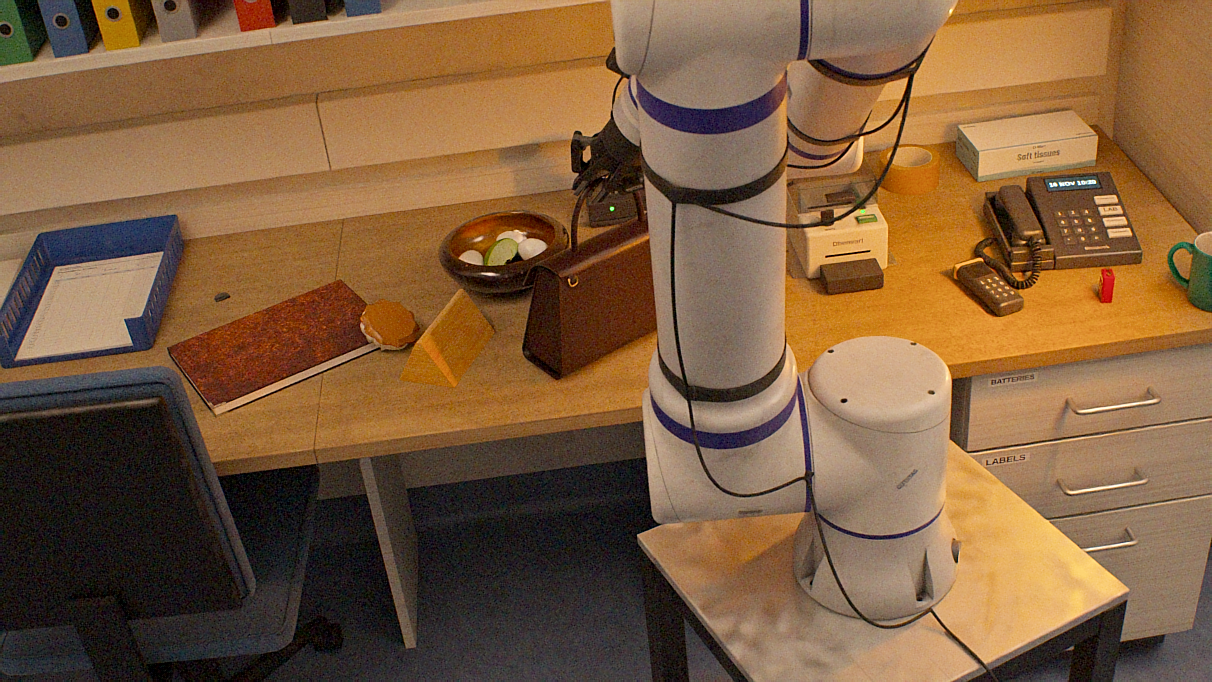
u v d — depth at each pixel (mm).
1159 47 2324
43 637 2086
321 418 1998
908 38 1101
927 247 2234
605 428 2844
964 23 2383
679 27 1079
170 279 2351
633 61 1106
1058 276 2126
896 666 1535
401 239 2421
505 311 2192
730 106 1140
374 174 2488
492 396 2004
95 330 2248
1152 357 2008
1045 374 2005
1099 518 2174
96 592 1911
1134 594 2279
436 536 2899
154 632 2075
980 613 1588
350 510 2896
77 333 2245
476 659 2596
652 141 1203
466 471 2871
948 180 2414
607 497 2934
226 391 2046
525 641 2624
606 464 2892
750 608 1633
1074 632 1585
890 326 2056
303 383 2077
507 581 2766
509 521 2916
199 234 2496
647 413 1524
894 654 1550
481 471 2875
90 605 1900
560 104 2396
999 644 1545
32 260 2383
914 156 2436
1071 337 1988
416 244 2401
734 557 1709
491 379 2040
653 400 1474
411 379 2051
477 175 2485
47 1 1959
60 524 1826
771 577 1673
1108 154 2442
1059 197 2222
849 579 1586
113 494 1798
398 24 2021
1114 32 2467
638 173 1923
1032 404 2034
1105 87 2526
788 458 1496
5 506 1800
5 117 2360
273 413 2020
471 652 2612
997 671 1548
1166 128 2342
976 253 2184
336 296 2246
